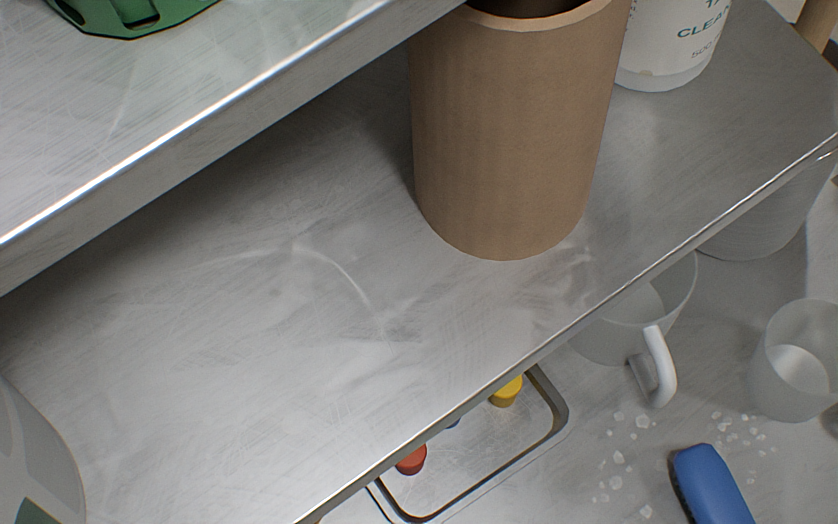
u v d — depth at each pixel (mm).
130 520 589
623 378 997
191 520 589
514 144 526
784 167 652
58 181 269
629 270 632
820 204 1051
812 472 967
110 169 270
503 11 582
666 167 653
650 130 661
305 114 668
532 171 549
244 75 278
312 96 295
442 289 630
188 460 599
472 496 942
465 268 634
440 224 626
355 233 642
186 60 279
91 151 271
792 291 1022
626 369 1000
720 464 940
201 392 612
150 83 277
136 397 611
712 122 662
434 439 981
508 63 470
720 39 681
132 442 603
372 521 959
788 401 988
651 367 1000
